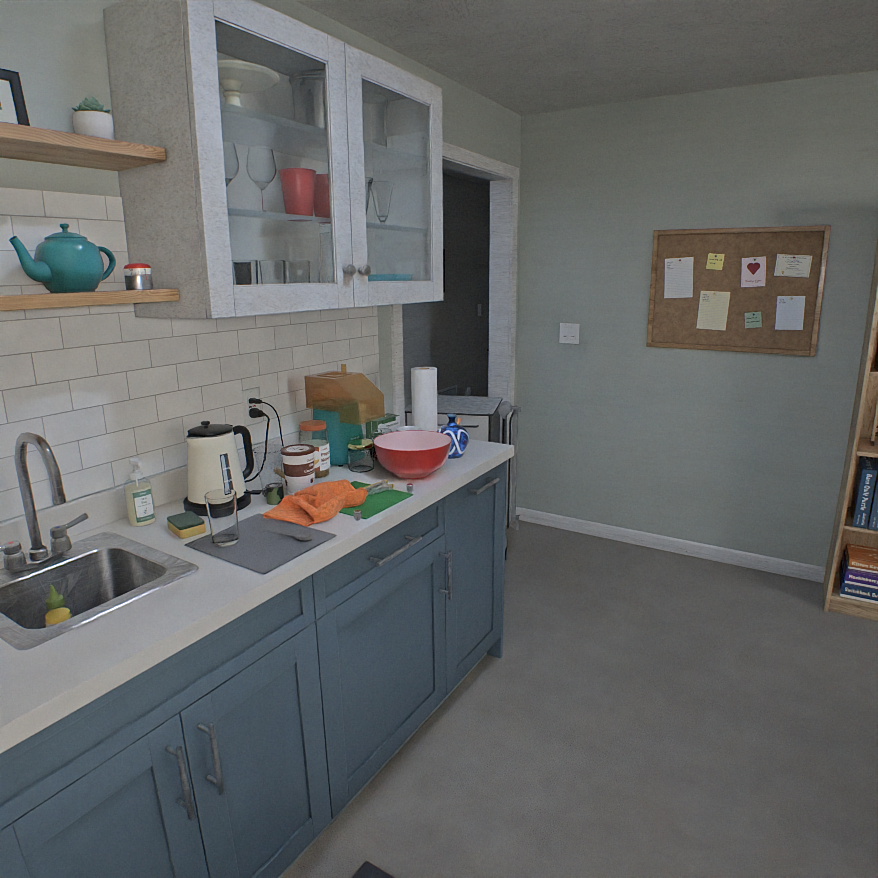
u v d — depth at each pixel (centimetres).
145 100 135.8
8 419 132.5
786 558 307.3
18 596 124.1
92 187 142.2
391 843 163.0
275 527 150.0
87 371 146.7
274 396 201.3
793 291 278.9
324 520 153.9
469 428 295.3
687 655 244.7
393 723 181.1
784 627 262.0
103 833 101.2
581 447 355.2
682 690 223.5
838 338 274.3
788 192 272.0
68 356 142.3
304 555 135.9
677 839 161.8
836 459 285.4
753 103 271.2
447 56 238.8
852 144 254.6
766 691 221.1
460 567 206.1
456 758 193.5
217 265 138.8
